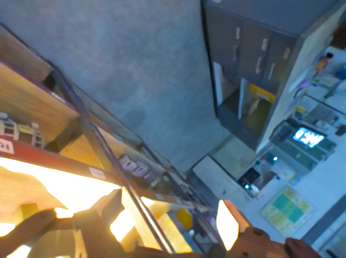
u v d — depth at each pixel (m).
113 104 1.637
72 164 0.422
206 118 3.077
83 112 0.840
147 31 1.384
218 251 2.195
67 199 0.438
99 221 0.087
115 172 0.603
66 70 1.205
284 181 4.175
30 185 0.339
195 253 0.075
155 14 1.336
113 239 0.068
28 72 0.965
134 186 0.656
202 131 3.338
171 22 1.462
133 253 0.070
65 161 0.407
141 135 2.219
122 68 1.456
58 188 0.393
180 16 1.478
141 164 1.328
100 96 1.498
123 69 1.468
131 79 1.582
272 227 3.870
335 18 1.061
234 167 4.073
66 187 0.407
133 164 1.218
